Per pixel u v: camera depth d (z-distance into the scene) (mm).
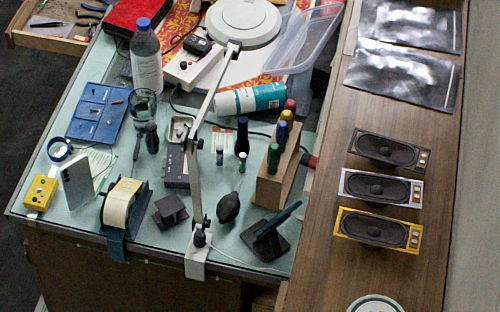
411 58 1385
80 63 2244
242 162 1972
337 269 1132
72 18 2471
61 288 2213
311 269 1131
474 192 1048
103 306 2233
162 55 2249
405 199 1178
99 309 2256
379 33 1430
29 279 2696
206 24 1823
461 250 1054
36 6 2505
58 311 2344
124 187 1880
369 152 1236
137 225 1894
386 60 1376
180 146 2019
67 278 2153
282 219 1758
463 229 1075
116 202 1821
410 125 1303
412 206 1171
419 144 1278
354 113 1315
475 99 1203
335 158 1256
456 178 1244
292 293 1106
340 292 1109
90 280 2126
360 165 1249
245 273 1848
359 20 1453
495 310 768
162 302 2118
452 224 1186
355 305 1040
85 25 2443
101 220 1848
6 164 3001
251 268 1852
